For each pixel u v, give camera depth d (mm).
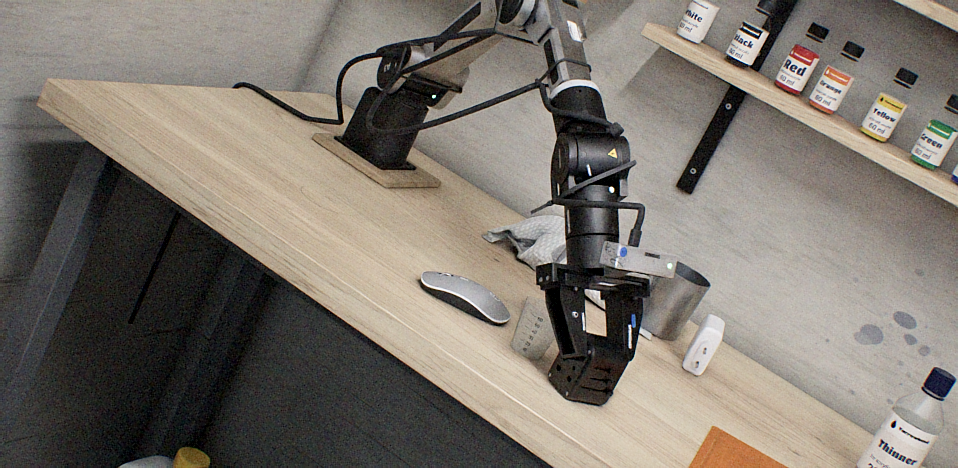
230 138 1899
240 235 1677
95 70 1941
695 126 2059
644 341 1893
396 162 2059
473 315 1694
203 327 2463
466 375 1552
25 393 1969
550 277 1565
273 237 1656
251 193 1743
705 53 1942
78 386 2297
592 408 1600
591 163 1625
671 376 1814
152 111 1858
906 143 1931
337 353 2345
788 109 1887
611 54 2112
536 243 1953
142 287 2294
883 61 1940
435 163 2231
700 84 2054
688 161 2066
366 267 1688
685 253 2074
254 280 2315
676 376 1822
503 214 2141
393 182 2007
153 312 2356
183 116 1895
